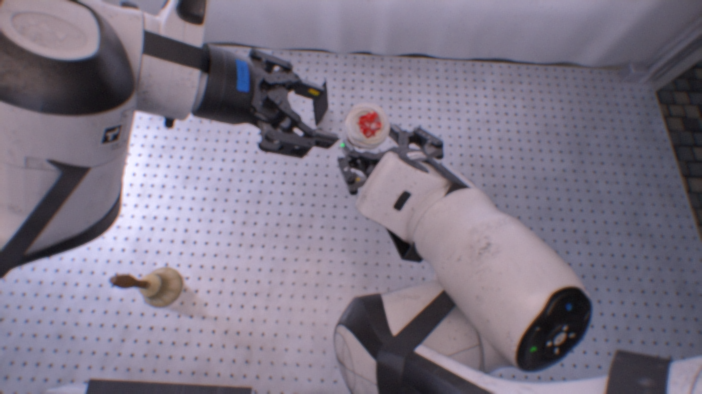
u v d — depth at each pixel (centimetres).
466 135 83.6
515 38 85.5
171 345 65.9
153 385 59.4
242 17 83.2
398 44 88.2
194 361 65.0
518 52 89.4
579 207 77.8
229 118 34.7
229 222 74.6
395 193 30.6
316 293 69.9
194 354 65.4
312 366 65.2
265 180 78.2
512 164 81.2
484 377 19.0
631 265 73.5
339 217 75.6
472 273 24.8
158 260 71.4
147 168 78.5
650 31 81.4
